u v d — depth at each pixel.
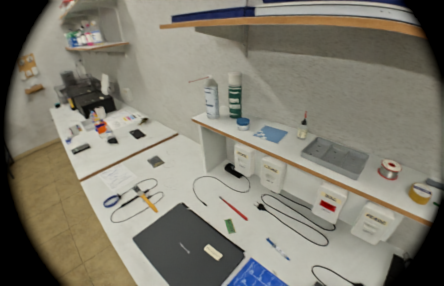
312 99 0.659
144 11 1.134
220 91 0.959
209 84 0.769
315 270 0.598
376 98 0.520
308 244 0.682
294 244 0.687
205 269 0.601
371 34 0.465
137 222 0.790
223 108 0.949
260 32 0.688
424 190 0.404
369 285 0.525
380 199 0.430
